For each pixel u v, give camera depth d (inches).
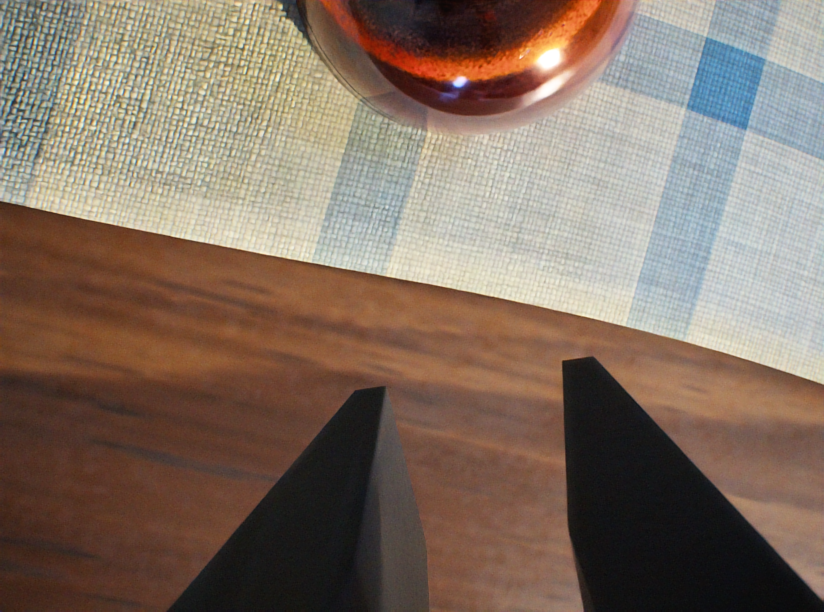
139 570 5.60
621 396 2.92
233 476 5.64
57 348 5.34
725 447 6.30
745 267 6.11
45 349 5.33
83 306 5.34
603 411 2.88
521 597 6.13
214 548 5.67
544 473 6.05
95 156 5.22
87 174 5.22
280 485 2.84
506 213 5.74
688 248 6.01
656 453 2.71
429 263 5.67
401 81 5.16
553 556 6.14
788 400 6.35
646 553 2.44
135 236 5.35
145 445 5.51
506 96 5.19
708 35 5.87
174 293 5.43
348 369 5.70
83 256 5.31
